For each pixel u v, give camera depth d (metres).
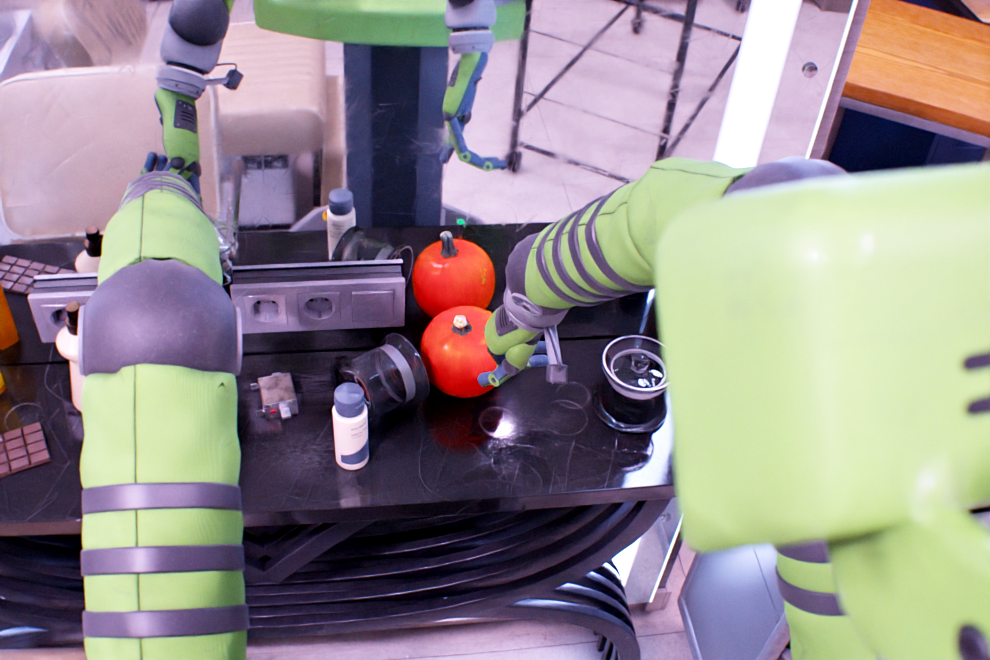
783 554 0.579
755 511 0.182
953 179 0.170
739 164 1.259
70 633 1.515
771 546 0.184
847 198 0.163
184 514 0.543
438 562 1.609
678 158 0.665
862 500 0.162
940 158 2.666
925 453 0.163
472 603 1.548
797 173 0.532
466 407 1.337
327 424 1.299
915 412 0.162
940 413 0.163
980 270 0.164
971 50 2.056
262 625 1.527
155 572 0.528
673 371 0.209
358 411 1.178
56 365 1.339
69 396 1.300
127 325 0.559
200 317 0.575
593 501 1.265
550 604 1.642
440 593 1.590
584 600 1.710
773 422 0.170
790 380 0.166
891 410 0.161
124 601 0.524
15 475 1.198
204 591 0.539
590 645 2.050
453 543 1.634
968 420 0.165
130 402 0.552
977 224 0.165
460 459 1.273
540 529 1.585
